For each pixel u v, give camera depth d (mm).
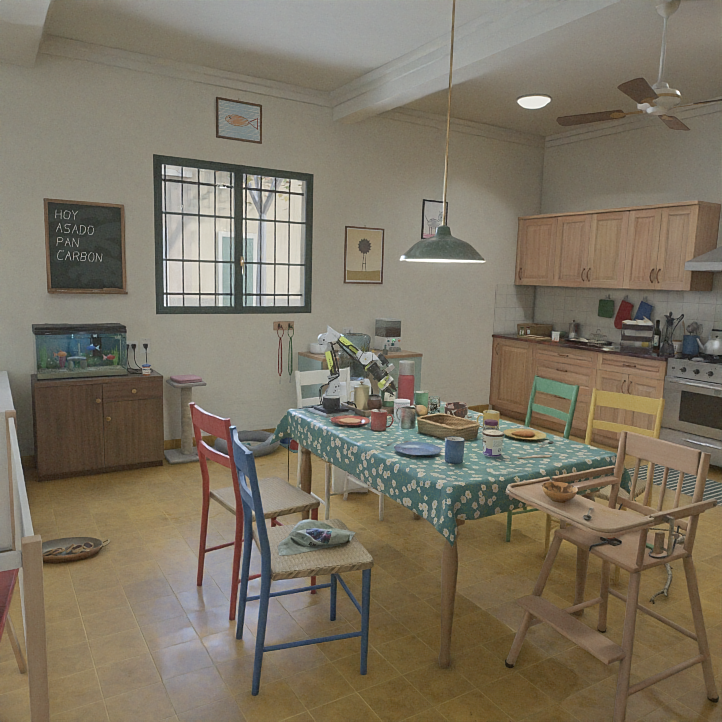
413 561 3264
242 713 2100
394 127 5843
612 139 6148
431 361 6459
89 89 4466
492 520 3852
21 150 4298
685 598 2959
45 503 3919
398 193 5966
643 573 3203
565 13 3285
